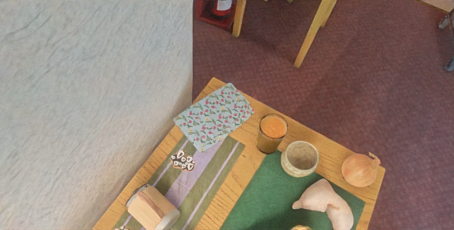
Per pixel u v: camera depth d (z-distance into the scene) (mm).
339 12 2408
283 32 2227
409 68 2169
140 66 637
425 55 2254
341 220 766
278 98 1917
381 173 900
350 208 833
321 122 1856
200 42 2094
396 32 2354
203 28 2166
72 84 477
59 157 540
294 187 848
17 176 470
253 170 865
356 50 2208
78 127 546
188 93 989
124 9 498
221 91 988
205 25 2183
